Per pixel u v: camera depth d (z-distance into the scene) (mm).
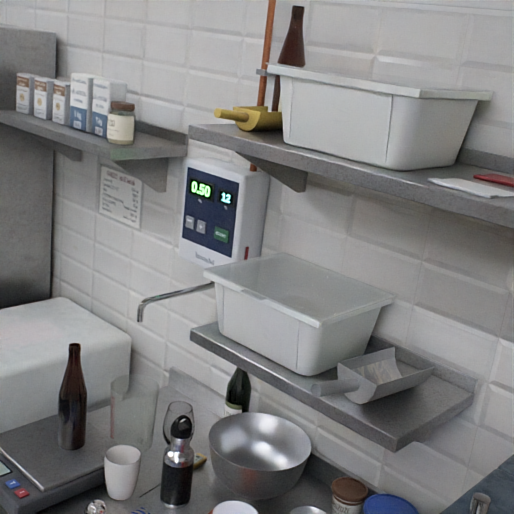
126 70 2104
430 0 1411
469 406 1486
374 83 1182
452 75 1402
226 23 1799
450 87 1367
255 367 1478
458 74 1393
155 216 2113
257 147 1355
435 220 1476
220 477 1645
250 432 1815
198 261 1858
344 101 1243
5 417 1944
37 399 2005
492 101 1355
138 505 1609
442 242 1472
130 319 2281
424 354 1543
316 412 1786
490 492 1188
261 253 1835
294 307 1534
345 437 1733
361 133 1237
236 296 1519
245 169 1777
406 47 1462
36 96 2102
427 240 1496
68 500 1597
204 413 2024
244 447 1811
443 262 1478
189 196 1842
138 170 1962
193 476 1736
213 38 1838
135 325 2267
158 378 2224
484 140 1377
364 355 1433
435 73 1427
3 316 2222
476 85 1372
